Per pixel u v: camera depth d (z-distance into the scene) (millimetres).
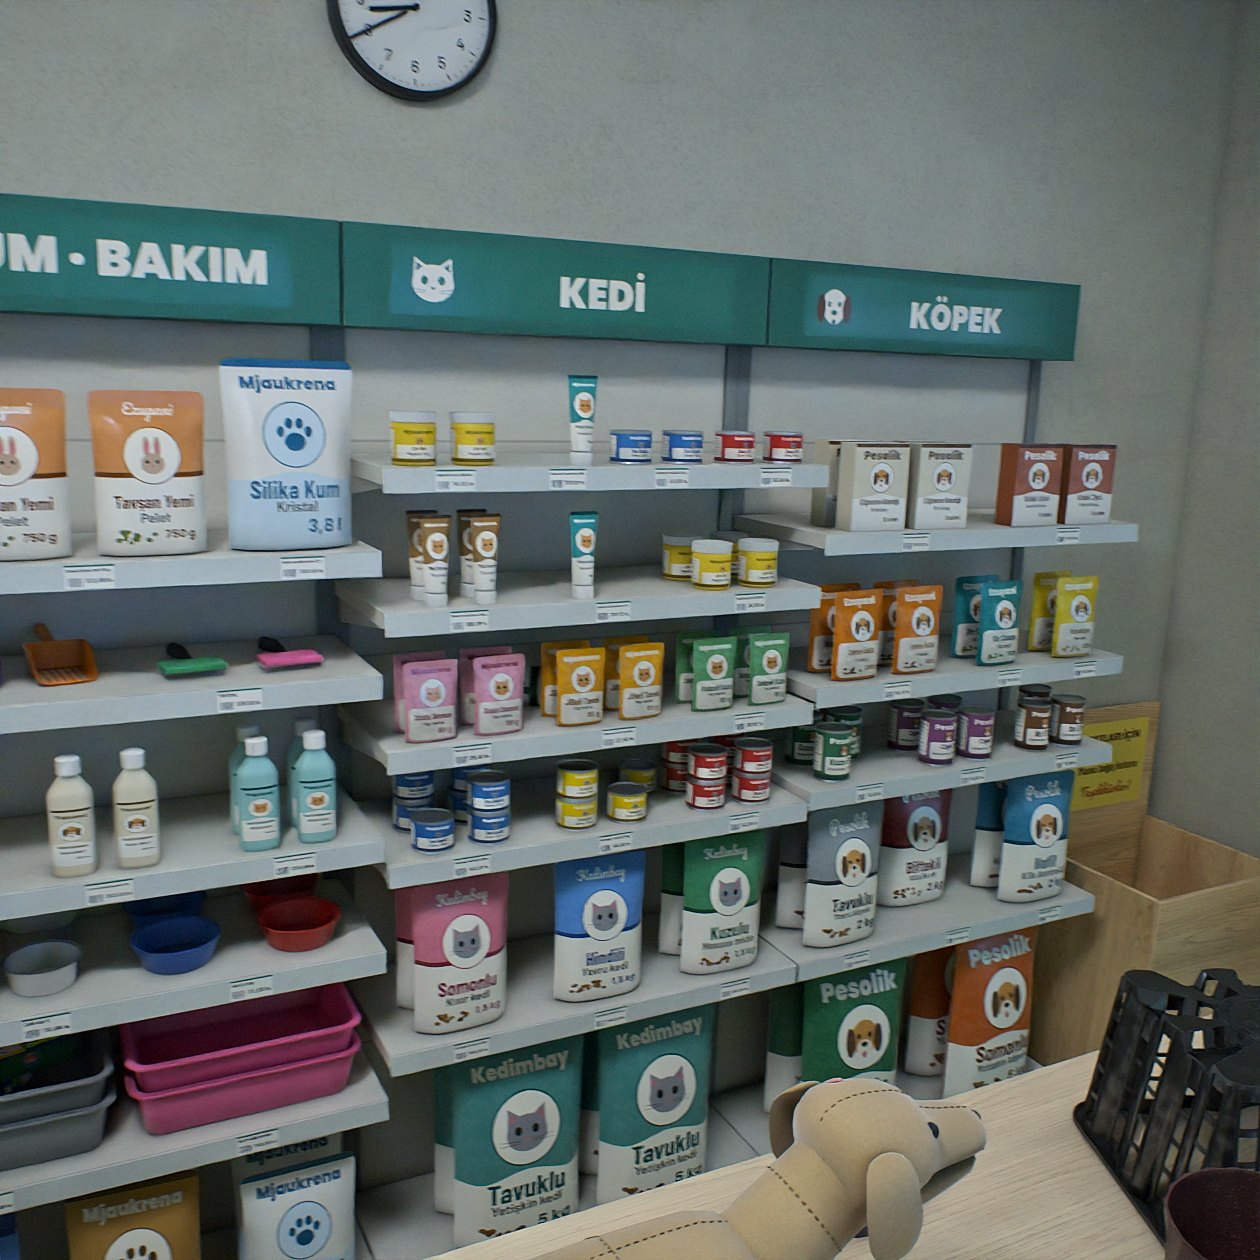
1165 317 3094
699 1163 2496
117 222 1845
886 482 2346
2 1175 1859
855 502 2321
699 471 2127
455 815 2205
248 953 2012
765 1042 2918
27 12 1856
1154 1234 1131
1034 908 2759
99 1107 1892
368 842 1983
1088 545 3129
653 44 2327
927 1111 960
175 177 1997
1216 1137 1079
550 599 2084
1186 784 3305
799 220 2550
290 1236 2097
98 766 2094
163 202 1996
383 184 2151
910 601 2454
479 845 2114
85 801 1792
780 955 2496
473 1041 2147
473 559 2009
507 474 1966
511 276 2144
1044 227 2854
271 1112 2045
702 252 2305
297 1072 2046
